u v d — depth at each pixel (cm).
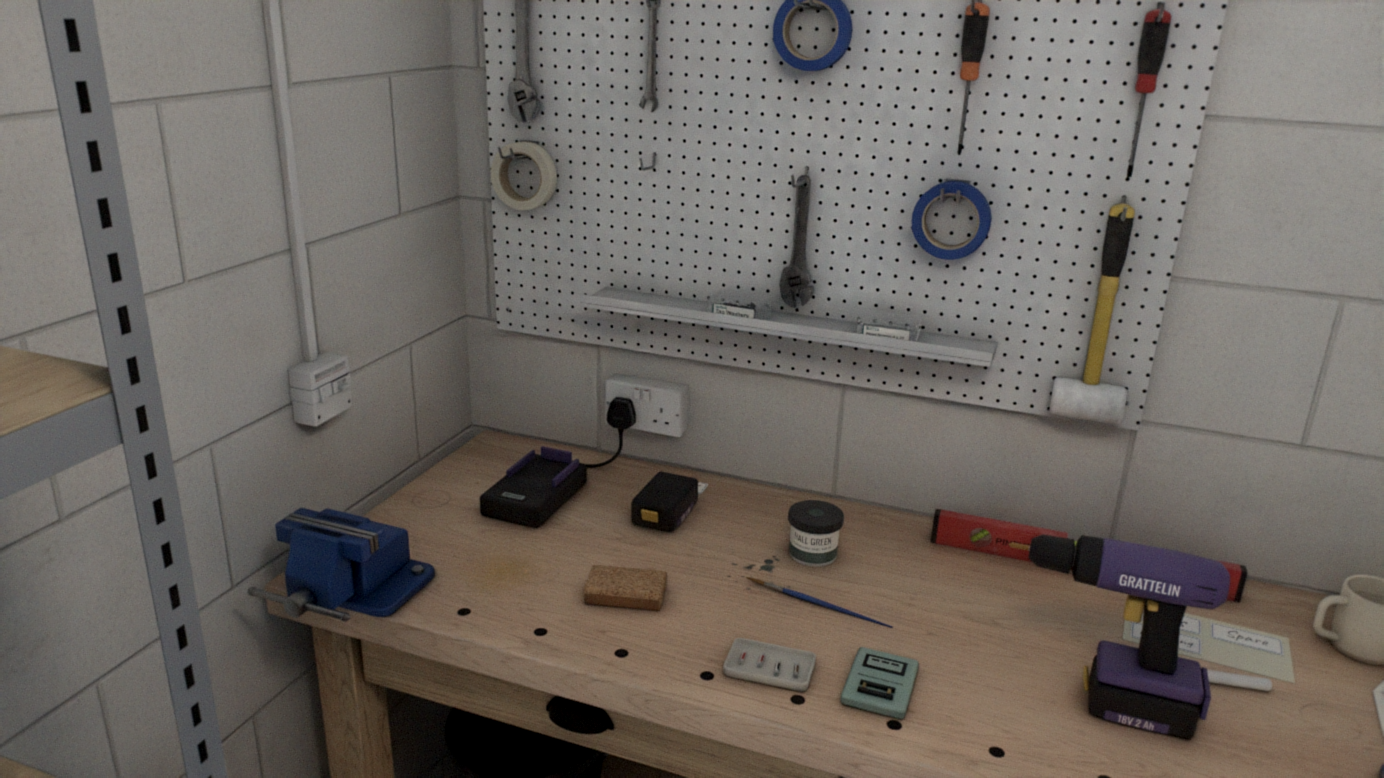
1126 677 122.4
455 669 146.7
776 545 161.5
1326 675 134.7
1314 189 136.5
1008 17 140.5
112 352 71.3
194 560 137.9
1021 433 161.9
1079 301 149.7
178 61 123.0
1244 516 153.9
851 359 165.3
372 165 159.9
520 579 150.2
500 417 197.4
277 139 140.2
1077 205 145.4
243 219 136.6
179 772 141.4
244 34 131.9
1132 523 160.4
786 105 155.3
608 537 162.2
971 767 116.8
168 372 128.9
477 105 176.7
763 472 180.8
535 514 162.9
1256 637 141.9
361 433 167.9
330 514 141.2
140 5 117.0
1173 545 159.2
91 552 122.3
